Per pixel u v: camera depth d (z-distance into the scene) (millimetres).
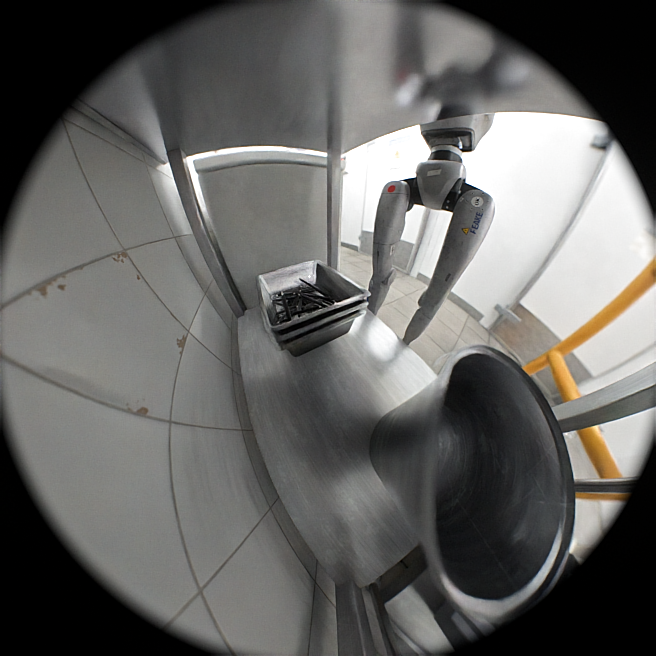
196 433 109
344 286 368
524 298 357
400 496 53
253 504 96
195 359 190
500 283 537
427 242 1015
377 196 1108
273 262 517
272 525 80
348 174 1255
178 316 169
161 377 94
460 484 71
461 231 155
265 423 230
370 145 671
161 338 114
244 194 264
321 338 344
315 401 275
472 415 128
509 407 71
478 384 121
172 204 124
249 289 535
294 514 101
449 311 914
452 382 151
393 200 235
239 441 194
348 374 324
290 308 308
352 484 148
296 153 226
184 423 98
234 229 332
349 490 139
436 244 940
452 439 150
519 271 361
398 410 163
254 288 547
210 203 221
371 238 1571
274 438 209
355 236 1920
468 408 138
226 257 384
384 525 79
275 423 233
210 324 304
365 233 1612
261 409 251
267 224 388
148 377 73
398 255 1347
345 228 2016
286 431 223
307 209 419
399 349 375
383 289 498
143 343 78
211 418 160
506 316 519
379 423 215
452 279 226
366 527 81
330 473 165
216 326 340
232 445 167
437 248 952
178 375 129
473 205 109
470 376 127
